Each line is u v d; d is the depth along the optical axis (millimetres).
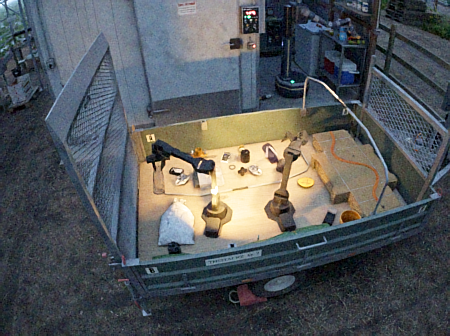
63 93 1080
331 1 4318
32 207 2907
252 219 2043
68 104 1101
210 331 1953
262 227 1988
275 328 1944
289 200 2153
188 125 2423
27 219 2773
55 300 2089
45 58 2920
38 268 2320
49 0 2499
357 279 2176
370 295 2051
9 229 2658
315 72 4758
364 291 2086
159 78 3349
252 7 3006
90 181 1301
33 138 3976
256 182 2307
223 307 2100
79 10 2684
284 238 1550
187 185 2316
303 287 2182
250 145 2650
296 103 4213
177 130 2433
